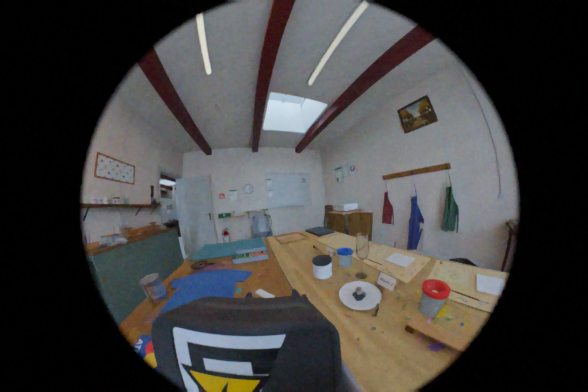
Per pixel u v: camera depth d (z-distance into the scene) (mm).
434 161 1199
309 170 3955
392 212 1968
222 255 860
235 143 2859
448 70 510
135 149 954
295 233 1465
